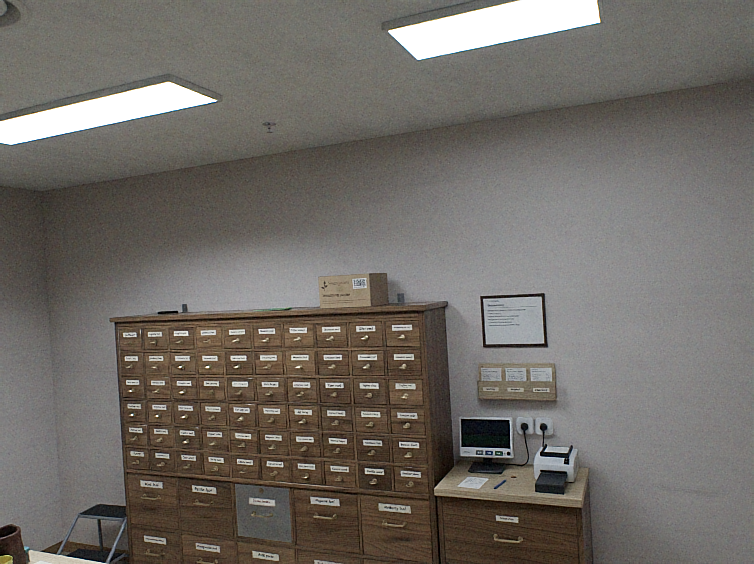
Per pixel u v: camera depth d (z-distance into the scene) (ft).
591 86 8.920
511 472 9.974
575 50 7.408
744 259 9.056
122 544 14.019
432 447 9.804
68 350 14.537
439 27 6.299
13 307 13.931
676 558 9.511
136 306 13.675
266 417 11.010
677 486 9.482
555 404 10.174
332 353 10.457
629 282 9.683
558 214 10.082
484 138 10.530
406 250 11.137
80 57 6.704
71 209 14.386
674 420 9.477
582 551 8.692
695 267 9.313
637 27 6.798
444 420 10.471
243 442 11.213
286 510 10.889
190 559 11.769
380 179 11.302
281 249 12.167
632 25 6.733
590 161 9.867
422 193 10.991
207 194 12.839
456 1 5.895
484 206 10.559
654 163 9.500
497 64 7.747
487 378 10.527
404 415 9.968
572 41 7.109
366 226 11.435
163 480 11.981
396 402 10.019
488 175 10.518
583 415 10.004
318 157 11.794
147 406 12.093
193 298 13.048
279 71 7.532
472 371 10.712
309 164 11.874
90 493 14.373
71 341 14.491
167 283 13.314
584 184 9.911
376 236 11.361
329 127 10.388
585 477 9.516
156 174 13.361
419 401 9.863
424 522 9.880
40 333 14.529
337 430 10.456
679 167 9.365
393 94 8.749
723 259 9.164
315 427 10.622
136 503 12.270
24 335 14.144
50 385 14.698
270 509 11.021
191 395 11.659
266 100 8.672
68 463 14.632
